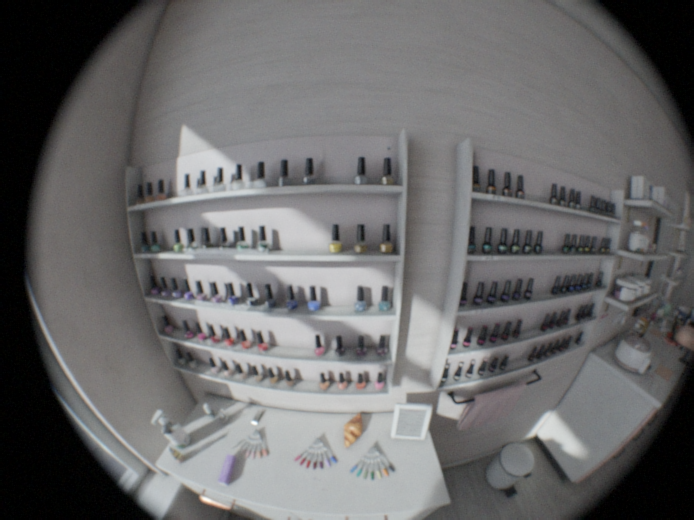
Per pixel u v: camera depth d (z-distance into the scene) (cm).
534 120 39.2
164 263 42.7
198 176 38.3
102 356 24.1
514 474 52.1
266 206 41.5
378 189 36.8
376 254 41.1
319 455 41.7
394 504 27.6
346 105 37.7
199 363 50.8
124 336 33.3
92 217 24.9
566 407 68.5
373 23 31.8
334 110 37.8
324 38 32.5
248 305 42.8
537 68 34.8
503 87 37.0
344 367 52.8
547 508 34.1
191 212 40.3
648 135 38.5
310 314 42.7
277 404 57.3
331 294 47.2
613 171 43.2
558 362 63.0
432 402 60.2
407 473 36.4
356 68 35.3
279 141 38.3
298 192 38.5
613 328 64.4
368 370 53.5
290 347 49.7
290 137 38.7
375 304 48.4
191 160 37.1
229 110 35.5
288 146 38.7
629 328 68.6
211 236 42.1
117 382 26.3
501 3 28.2
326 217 42.9
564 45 31.1
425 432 47.2
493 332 50.0
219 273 44.4
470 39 33.1
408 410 49.1
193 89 32.4
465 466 78.2
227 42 29.7
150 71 27.7
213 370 47.7
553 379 66.3
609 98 35.5
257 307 43.8
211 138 36.8
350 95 37.1
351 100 37.4
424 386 57.5
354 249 44.9
